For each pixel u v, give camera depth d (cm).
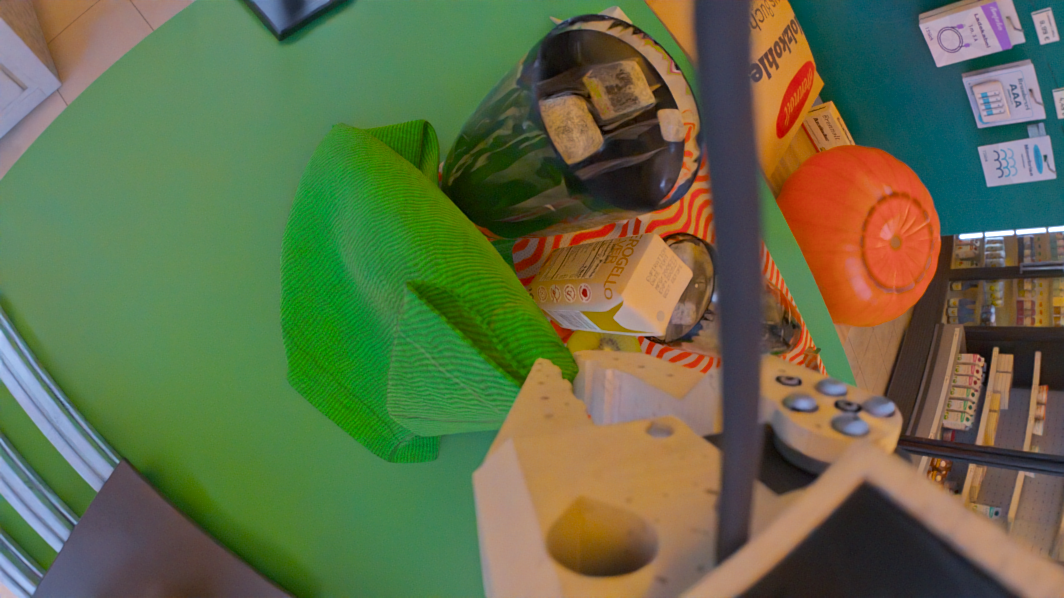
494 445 7.8
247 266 22.8
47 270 16.9
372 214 19.3
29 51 52.3
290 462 23.6
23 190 15.8
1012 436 187.1
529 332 13.7
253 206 22.9
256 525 22.5
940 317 247.0
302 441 24.0
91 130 17.9
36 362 16.1
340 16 24.6
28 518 14.0
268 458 23.1
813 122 69.0
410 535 26.7
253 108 22.6
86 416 18.0
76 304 17.9
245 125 22.5
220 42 21.3
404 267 17.4
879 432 5.3
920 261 44.6
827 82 67.9
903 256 45.3
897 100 59.5
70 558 14.7
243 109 22.3
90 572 15.2
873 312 48.8
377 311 22.4
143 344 19.9
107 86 18.1
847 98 67.2
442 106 27.8
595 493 5.4
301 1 22.4
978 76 39.7
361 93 25.5
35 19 60.4
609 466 5.9
